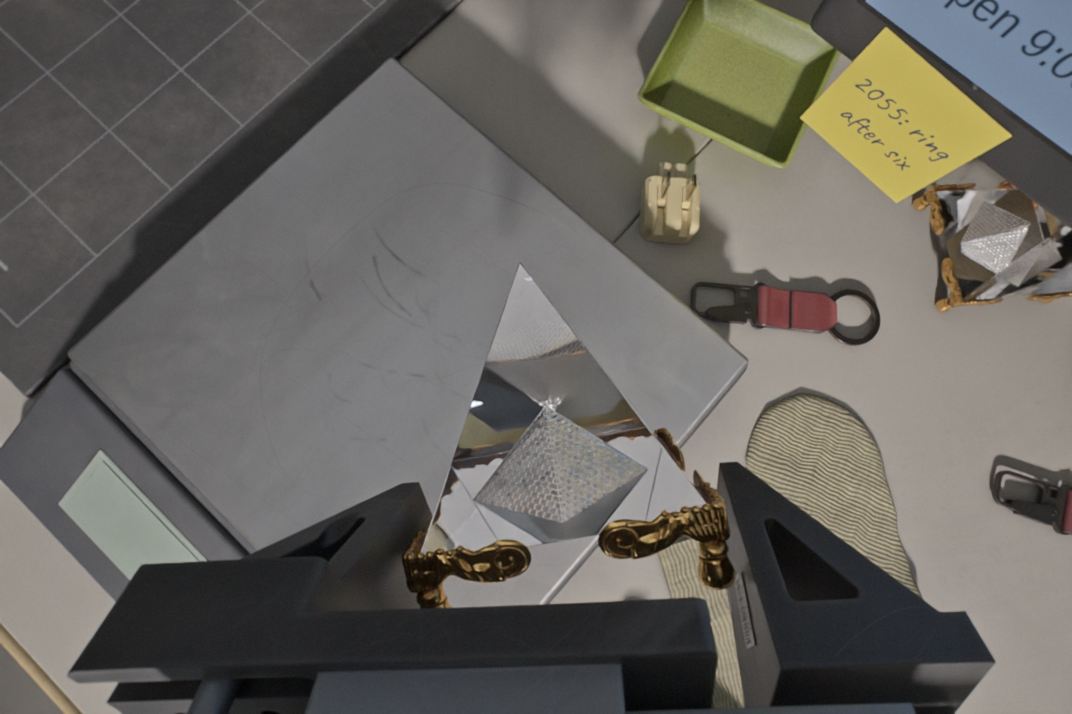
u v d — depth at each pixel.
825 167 0.307
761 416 0.280
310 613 0.077
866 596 0.095
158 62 0.302
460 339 0.243
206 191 0.290
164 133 0.295
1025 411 0.285
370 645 0.072
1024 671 0.263
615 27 0.319
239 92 0.300
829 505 0.270
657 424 0.239
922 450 0.280
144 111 0.297
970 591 0.268
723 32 0.314
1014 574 0.270
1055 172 0.167
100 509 0.241
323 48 0.307
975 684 0.089
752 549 0.105
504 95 0.309
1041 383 0.288
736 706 0.253
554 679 0.069
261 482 0.230
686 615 0.071
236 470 0.230
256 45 0.306
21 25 0.304
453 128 0.261
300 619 0.077
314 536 0.106
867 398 0.284
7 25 0.304
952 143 0.181
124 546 0.239
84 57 0.302
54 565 0.258
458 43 0.314
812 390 0.284
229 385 0.236
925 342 0.290
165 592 0.082
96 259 0.281
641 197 0.297
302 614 0.077
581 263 0.251
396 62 0.267
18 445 0.247
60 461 0.244
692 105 0.305
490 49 0.314
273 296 0.244
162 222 0.286
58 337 0.274
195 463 0.230
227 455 0.231
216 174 0.292
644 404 0.240
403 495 0.123
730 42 0.313
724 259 0.295
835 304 0.287
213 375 0.237
